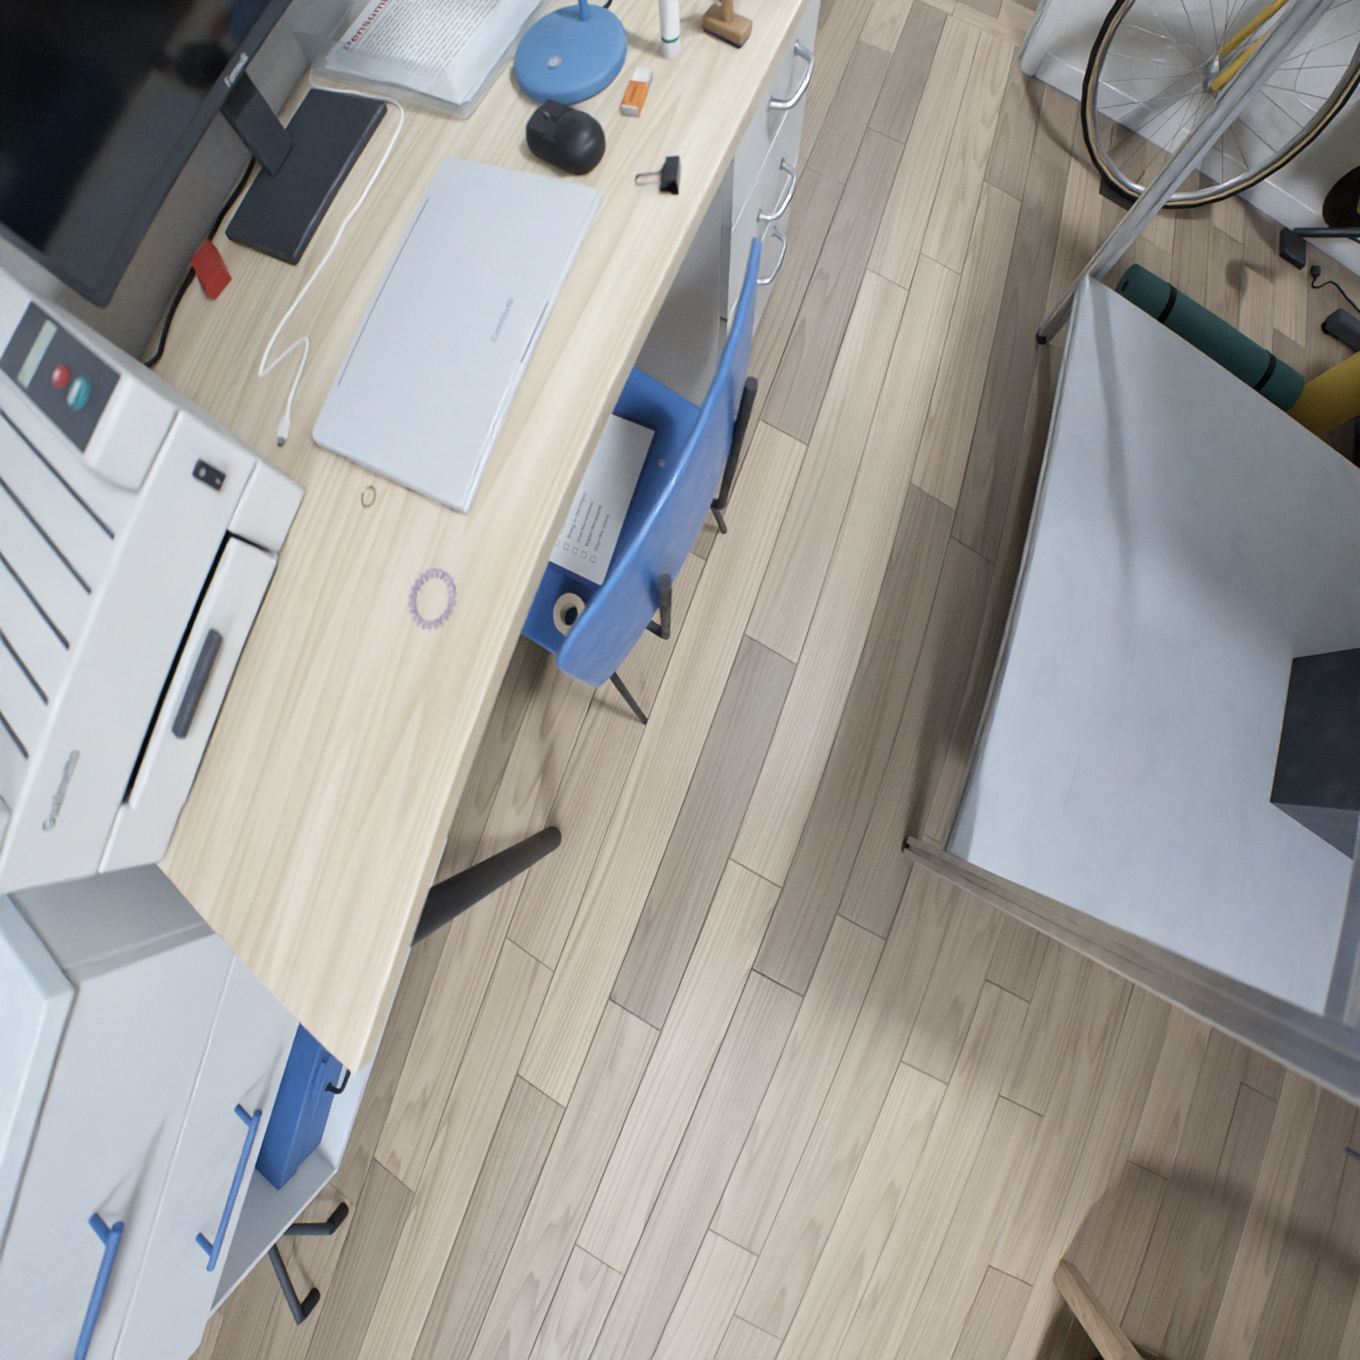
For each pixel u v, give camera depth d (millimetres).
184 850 408
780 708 1125
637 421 751
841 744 1106
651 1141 999
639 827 1106
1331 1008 245
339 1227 991
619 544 725
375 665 422
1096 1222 896
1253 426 918
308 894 395
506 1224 981
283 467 460
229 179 533
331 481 453
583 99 502
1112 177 1258
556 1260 964
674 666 1152
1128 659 866
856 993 1023
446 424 433
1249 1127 893
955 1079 976
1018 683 875
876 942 1037
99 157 334
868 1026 1010
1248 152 1180
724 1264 945
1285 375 1051
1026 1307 879
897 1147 963
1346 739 692
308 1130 882
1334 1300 807
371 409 442
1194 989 346
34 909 332
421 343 449
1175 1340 833
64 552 296
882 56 1407
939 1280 906
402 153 516
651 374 1187
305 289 492
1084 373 959
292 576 441
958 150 1332
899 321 1249
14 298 292
